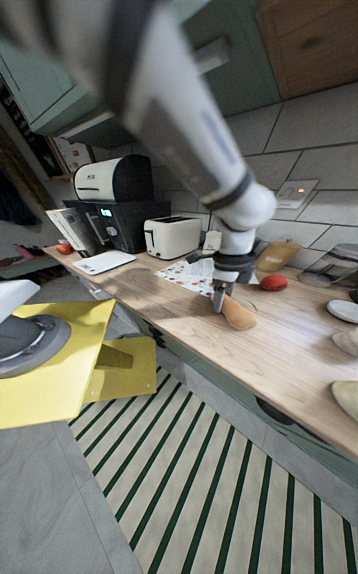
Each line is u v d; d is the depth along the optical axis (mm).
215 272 219
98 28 54
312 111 287
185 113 77
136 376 837
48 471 559
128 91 70
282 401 184
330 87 261
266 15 156
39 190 1315
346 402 171
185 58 66
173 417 693
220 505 498
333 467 456
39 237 1588
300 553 433
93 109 335
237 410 719
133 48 58
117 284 416
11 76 362
